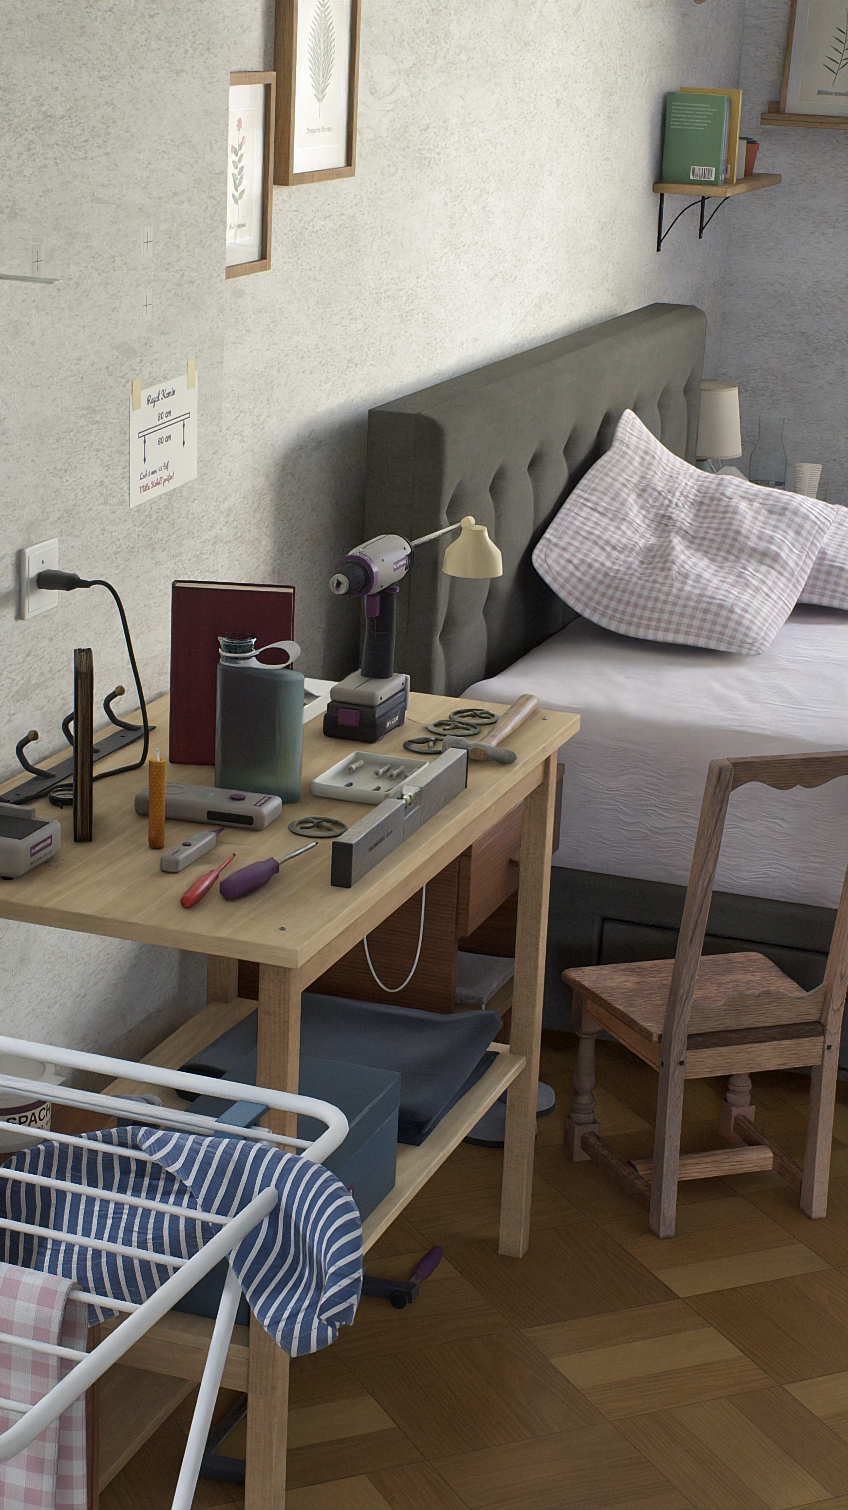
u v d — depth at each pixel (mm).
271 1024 2758
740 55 6581
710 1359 3512
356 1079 3201
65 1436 1729
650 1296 3674
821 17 6476
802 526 5025
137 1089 3517
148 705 3548
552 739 3481
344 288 4276
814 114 6499
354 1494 3164
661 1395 3417
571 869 4384
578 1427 3333
